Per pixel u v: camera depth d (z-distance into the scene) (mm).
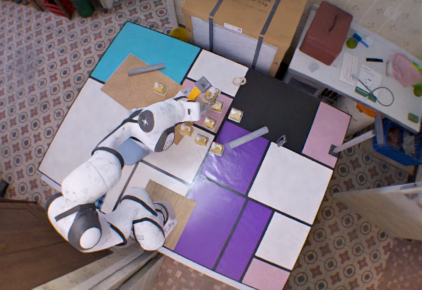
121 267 1092
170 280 1950
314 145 1408
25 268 1002
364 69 1432
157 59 1529
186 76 1501
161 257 1822
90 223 644
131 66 1515
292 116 1447
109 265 1059
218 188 1352
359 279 1937
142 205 941
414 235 1610
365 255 1988
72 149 1395
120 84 1486
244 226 1306
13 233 1245
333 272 1960
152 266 1540
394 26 1319
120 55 1538
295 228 1302
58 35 2503
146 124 800
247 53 1553
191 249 1276
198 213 1321
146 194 991
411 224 1480
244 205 1331
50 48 2464
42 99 2321
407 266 1947
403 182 2140
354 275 1947
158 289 1930
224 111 1451
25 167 2156
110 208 1321
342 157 2198
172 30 2356
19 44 2491
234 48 1560
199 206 1329
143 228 922
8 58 2449
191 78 1498
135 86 1483
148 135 829
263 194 1345
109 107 1456
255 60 1554
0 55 2464
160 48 1547
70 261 1360
